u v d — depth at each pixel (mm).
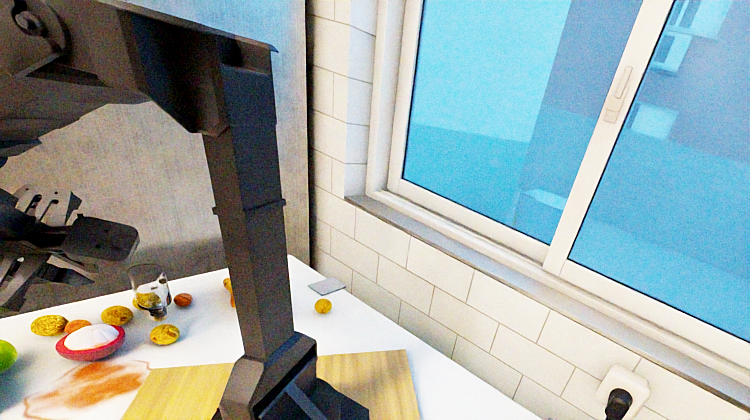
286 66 696
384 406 494
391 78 787
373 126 822
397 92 813
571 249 697
